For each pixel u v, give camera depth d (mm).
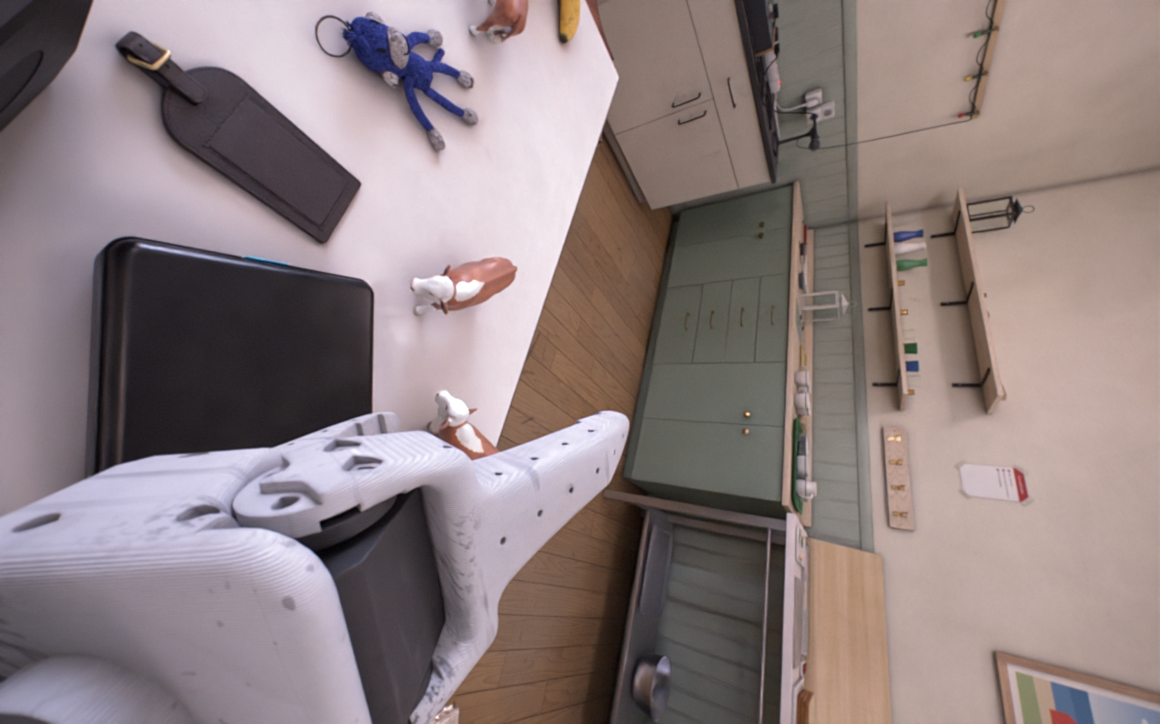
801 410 2125
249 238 304
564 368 1917
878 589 1870
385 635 57
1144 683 1433
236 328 256
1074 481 1743
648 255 2764
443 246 450
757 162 2152
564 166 649
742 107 1928
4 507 213
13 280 218
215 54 291
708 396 2263
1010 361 2043
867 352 2393
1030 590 1661
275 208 312
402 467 62
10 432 215
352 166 369
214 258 249
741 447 2046
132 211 255
